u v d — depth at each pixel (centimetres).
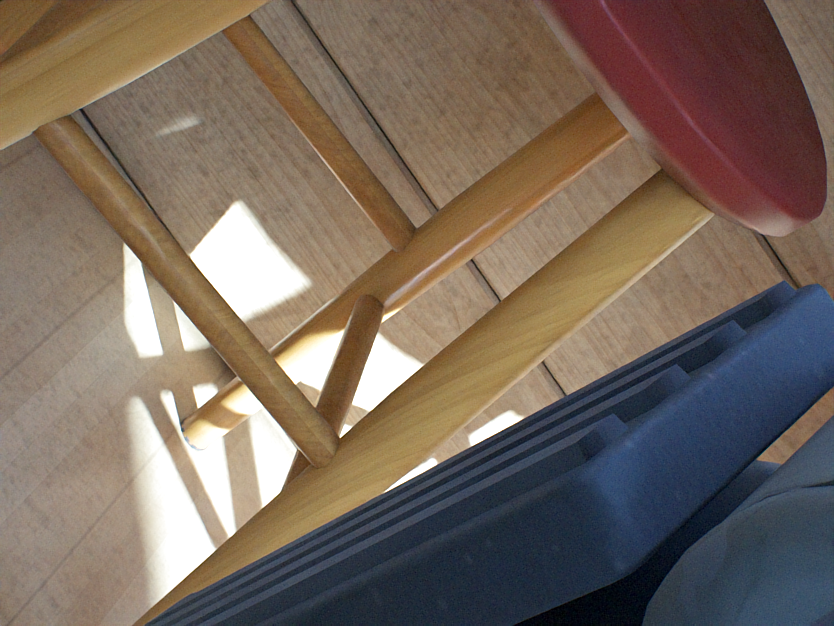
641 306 113.4
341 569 6.6
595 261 76.4
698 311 112.6
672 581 5.5
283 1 112.0
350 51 112.0
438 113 112.0
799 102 86.2
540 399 117.4
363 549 6.5
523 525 5.8
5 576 92.8
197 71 115.0
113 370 110.2
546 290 77.3
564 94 109.7
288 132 115.0
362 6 110.8
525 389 117.4
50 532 97.6
